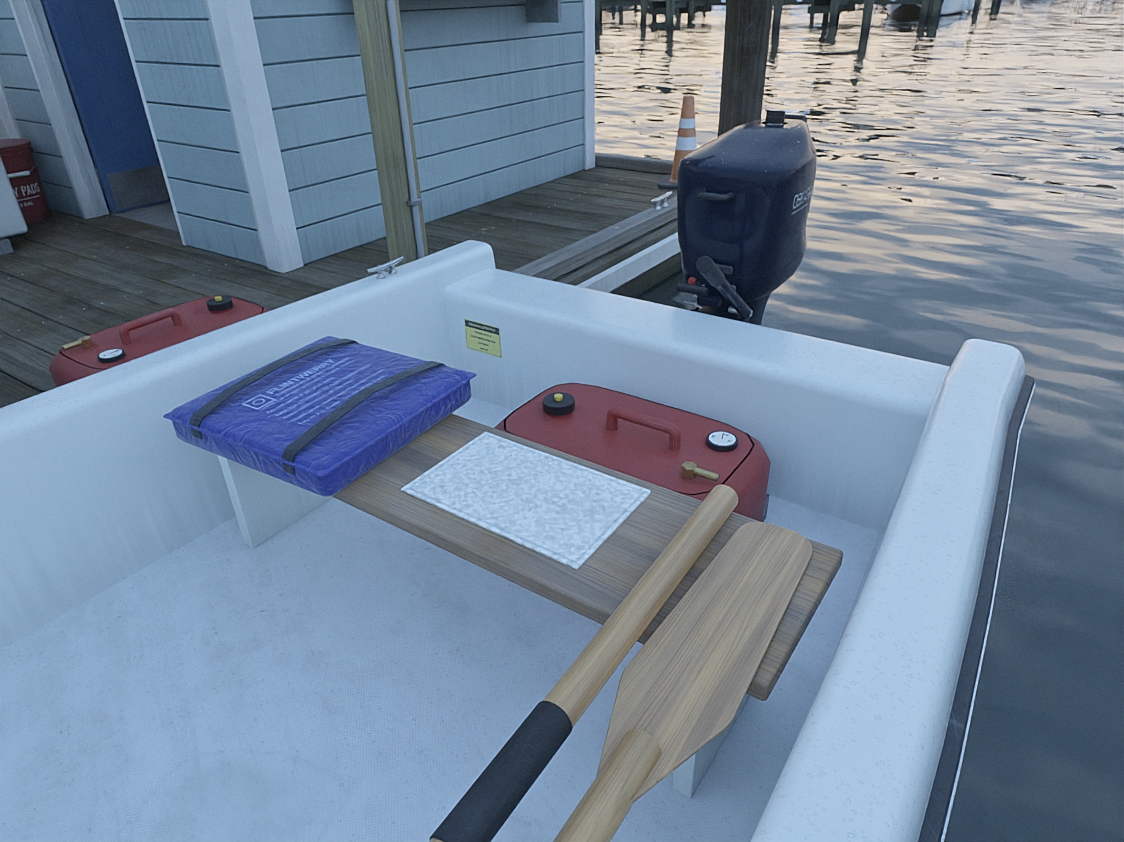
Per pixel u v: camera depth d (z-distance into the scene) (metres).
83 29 3.560
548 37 4.002
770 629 0.899
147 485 1.468
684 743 0.764
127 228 3.663
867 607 0.858
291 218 2.993
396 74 2.148
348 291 1.790
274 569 1.476
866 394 1.436
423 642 1.303
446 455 1.264
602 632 0.859
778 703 1.178
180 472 1.518
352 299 1.767
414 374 1.386
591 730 1.142
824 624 1.320
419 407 1.297
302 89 2.895
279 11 2.735
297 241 3.044
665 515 1.109
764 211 1.777
